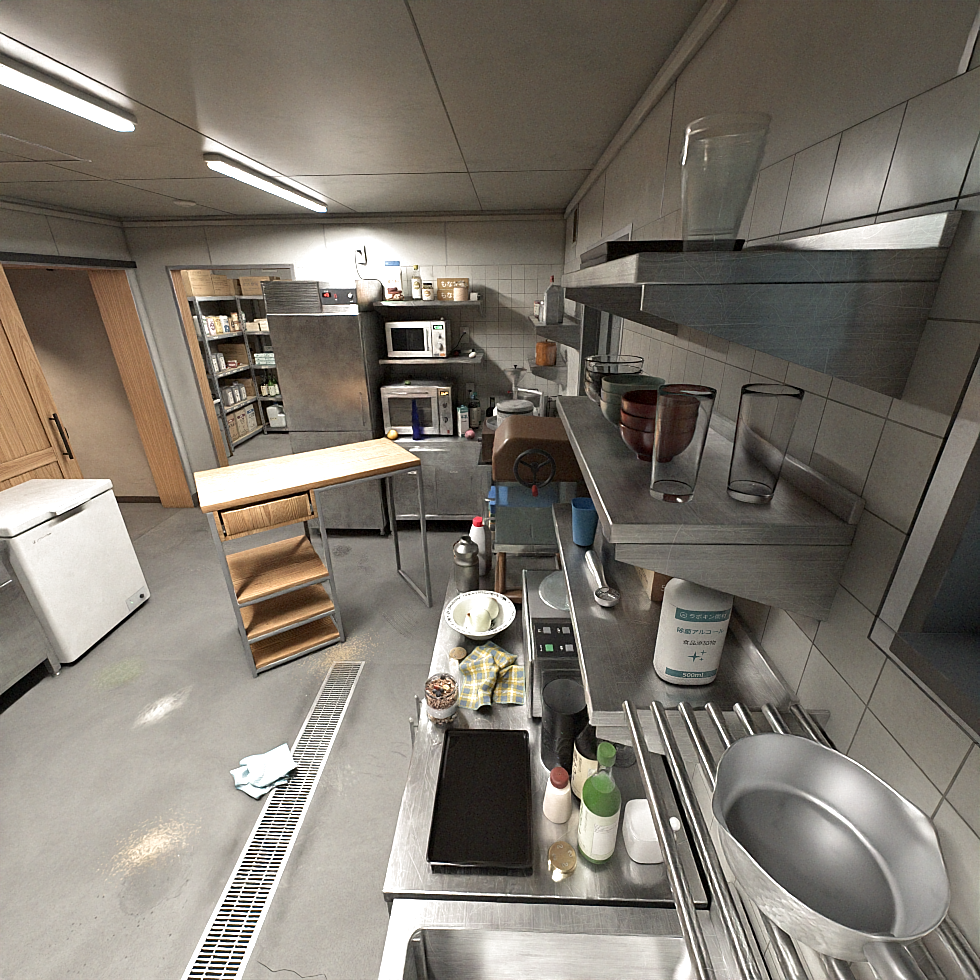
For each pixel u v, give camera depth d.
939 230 0.417
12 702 2.272
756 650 0.724
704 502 0.586
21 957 1.396
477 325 3.685
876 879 0.396
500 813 0.988
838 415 0.561
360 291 3.081
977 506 0.395
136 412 3.968
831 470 0.573
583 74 1.251
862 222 0.524
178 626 2.776
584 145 1.872
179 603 2.982
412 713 2.186
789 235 0.661
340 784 1.875
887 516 0.488
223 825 1.736
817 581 0.559
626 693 0.685
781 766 0.466
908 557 0.463
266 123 1.584
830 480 0.570
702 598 0.637
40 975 1.359
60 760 1.986
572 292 1.080
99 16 0.963
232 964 1.390
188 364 3.891
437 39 1.067
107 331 3.711
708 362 0.931
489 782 1.050
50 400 2.916
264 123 1.584
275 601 2.573
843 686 0.551
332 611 2.529
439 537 3.739
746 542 0.541
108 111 1.400
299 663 2.488
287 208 3.198
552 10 0.962
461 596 1.592
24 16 0.960
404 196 2.840
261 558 2.573
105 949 1.411
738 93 0.822
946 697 0.395
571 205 2.937
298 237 3.489
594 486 0.642
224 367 5.681
